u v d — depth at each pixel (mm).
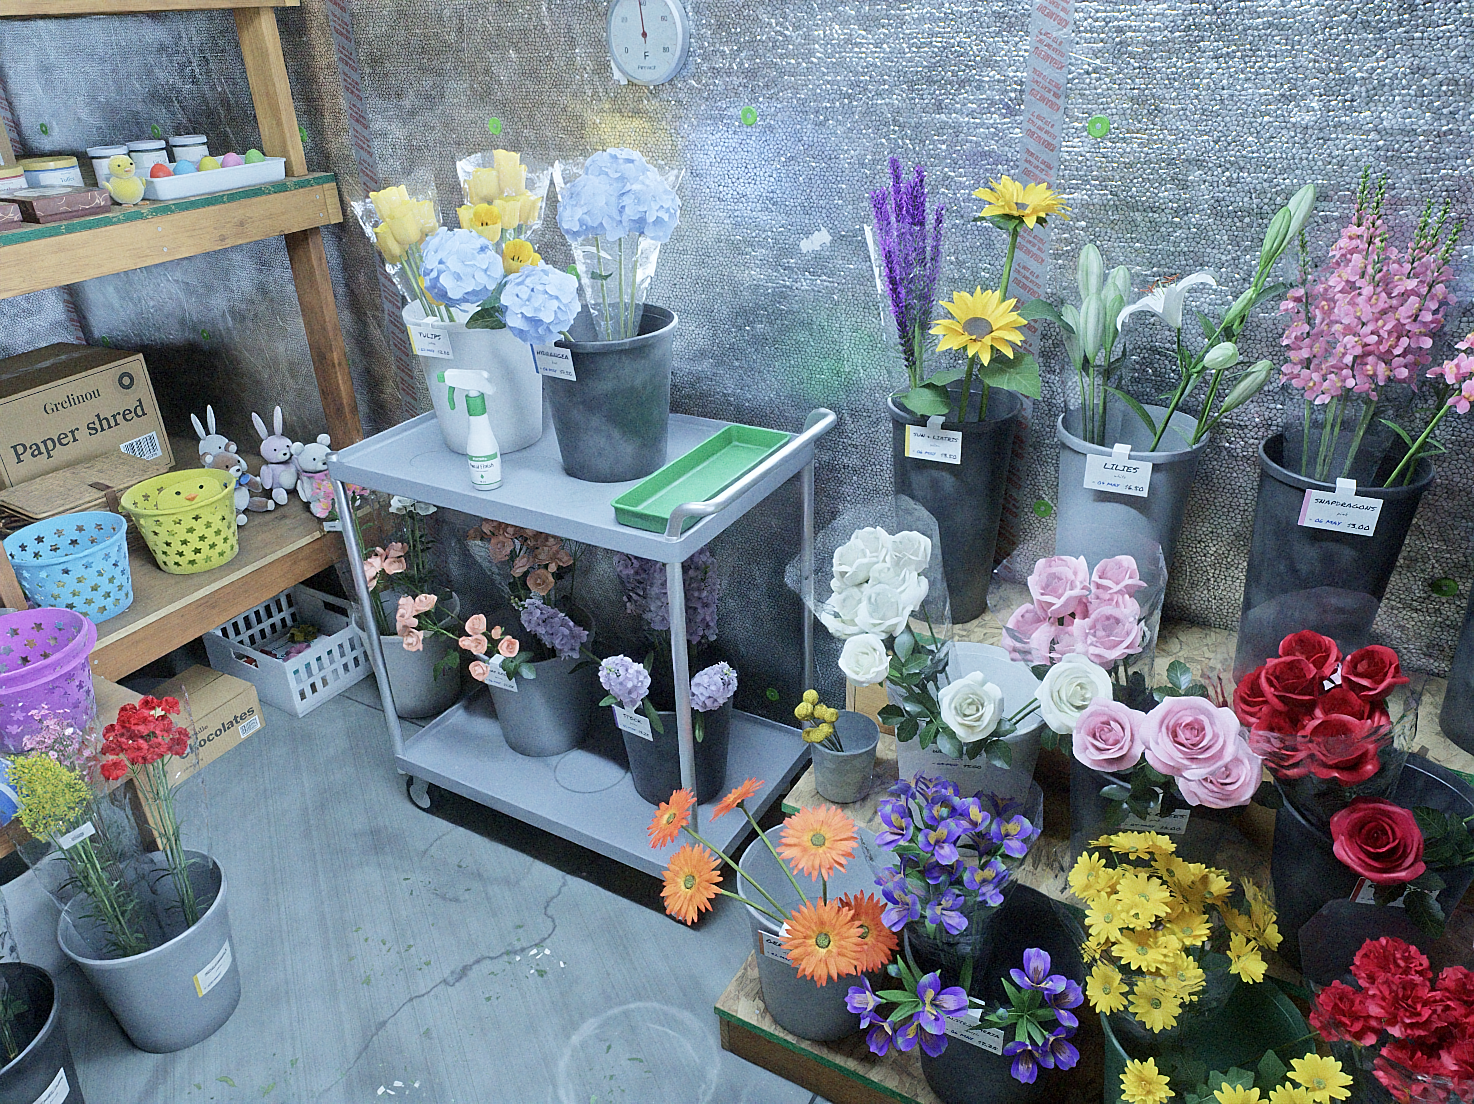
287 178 2401
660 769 2114
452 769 2316
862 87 1761
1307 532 1478
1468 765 1501
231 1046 1890
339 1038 1897
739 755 2323
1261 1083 1270
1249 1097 1101
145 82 2661
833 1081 1728
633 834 2115
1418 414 1553
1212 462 1730
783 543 2252
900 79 1725
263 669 2755
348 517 2063
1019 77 1633
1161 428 1506
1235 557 1777
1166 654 1774
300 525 2659
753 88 1859
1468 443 1537
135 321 3130
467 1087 1802
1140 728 1178
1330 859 1373
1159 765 1165
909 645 1463
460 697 2820
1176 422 1686
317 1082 1821
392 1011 1944
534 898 2177
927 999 1223
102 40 2676
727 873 2219
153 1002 1804
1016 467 1906
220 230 2244
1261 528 1551
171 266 2927
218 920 1858
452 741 2405
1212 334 1504
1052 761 1849
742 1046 1818
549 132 2113
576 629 2088
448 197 2316
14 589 2074
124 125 2774
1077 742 1221
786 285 1990
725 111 1903
